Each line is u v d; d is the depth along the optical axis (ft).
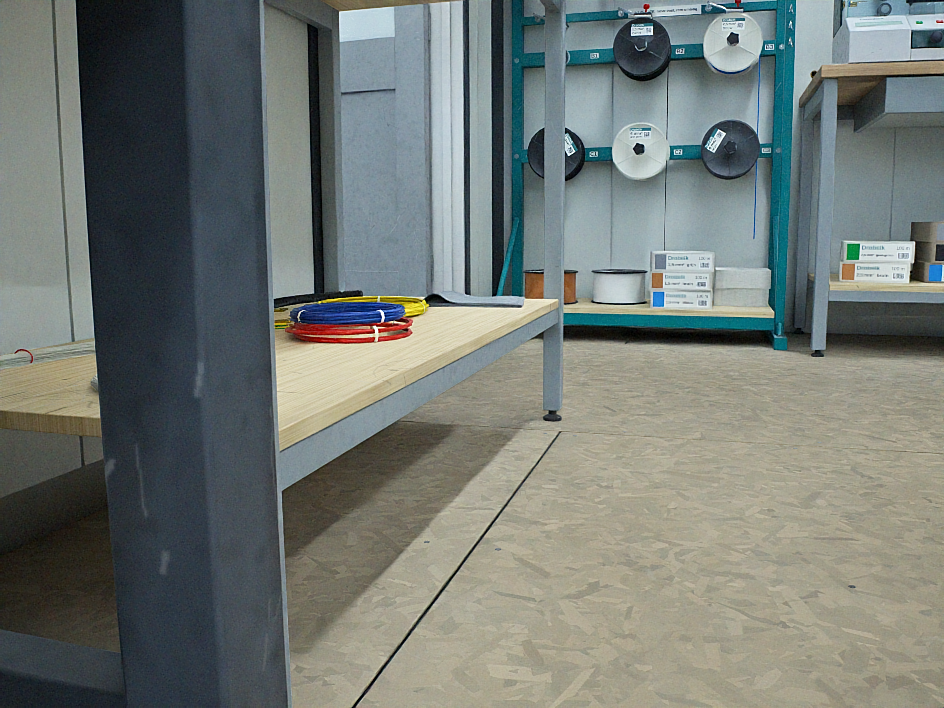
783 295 8.714
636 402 6.038
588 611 2.741
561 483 4.134
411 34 8.860
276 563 1.039
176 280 0.871
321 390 2.361
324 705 2.197
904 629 2.568
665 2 9.896
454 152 9.054
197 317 0.871
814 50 9.508
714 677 2.318
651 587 2.920
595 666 2.391
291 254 5.423
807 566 3.077
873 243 8.128
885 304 9.704
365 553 3.251
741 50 9.149
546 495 3.950
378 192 9.305
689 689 2.259
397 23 8.897
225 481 0.922
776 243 9.427
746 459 4.527
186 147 0.845
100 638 2.552
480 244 9.837
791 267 9.930
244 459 0.959
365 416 2.388
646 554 3.220
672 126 10.085
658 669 2.368
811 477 4.184
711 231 10.134
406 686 2.291
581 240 10.601
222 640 0.927
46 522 3.430
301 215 5.534
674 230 10.257
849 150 9.558
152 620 0.946
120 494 0.933
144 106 0.852
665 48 9.375
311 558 3.201
